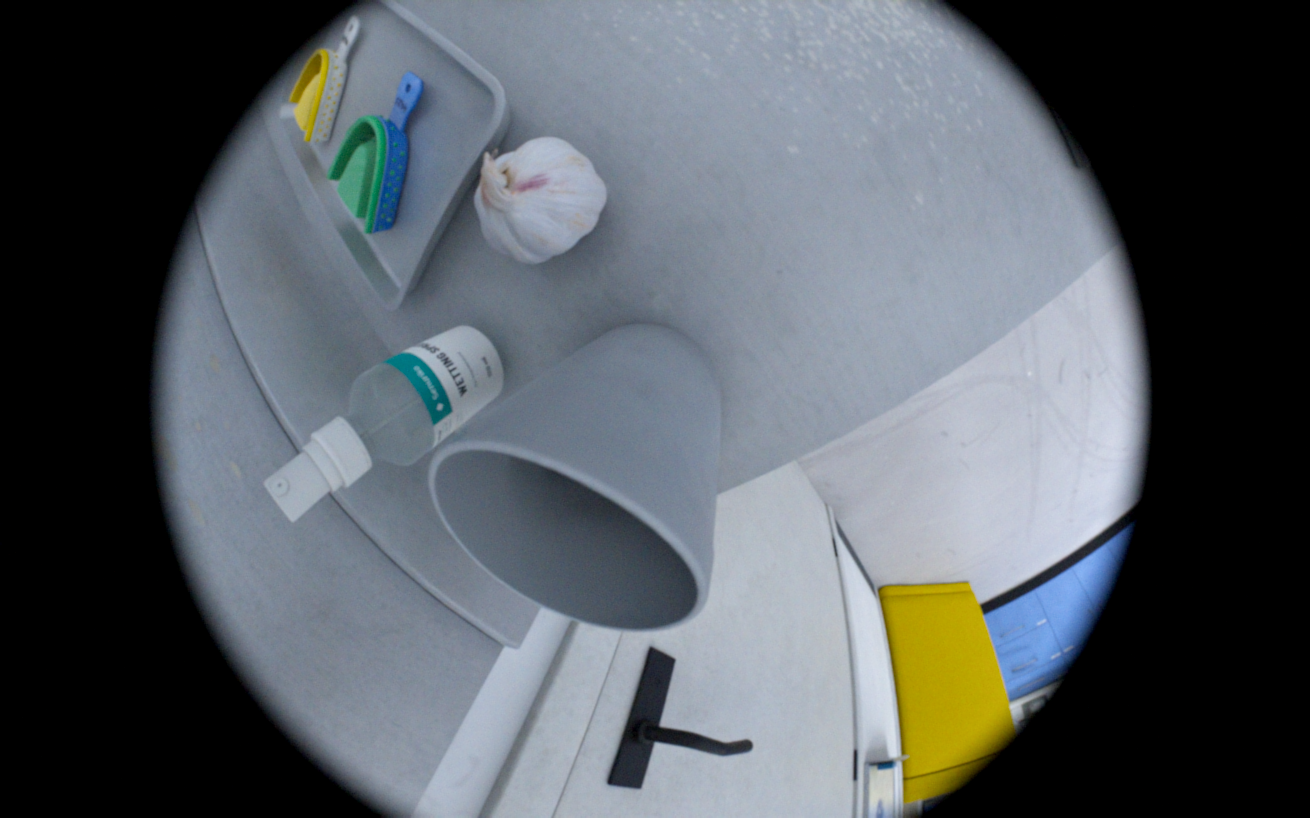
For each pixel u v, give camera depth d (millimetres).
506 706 144
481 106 99
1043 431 765
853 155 83
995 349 738
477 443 55
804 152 89
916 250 92
